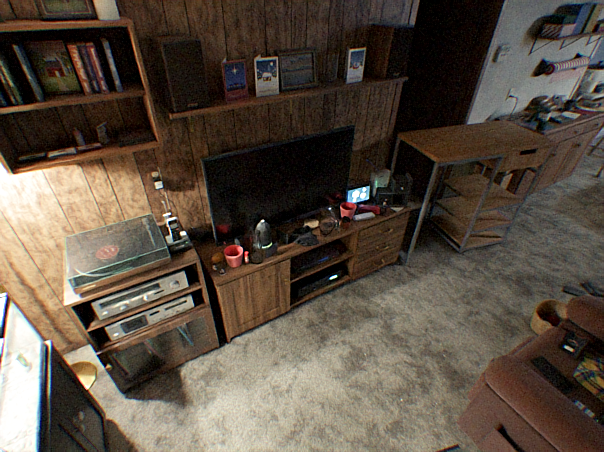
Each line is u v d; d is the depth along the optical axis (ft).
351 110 7.282
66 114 4.662
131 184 5.658
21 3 3.872
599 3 9.481
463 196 8.997
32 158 4.384
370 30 6.455
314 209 7.103
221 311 6.404
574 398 4.543
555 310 7.462
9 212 4.946
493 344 7.030
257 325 7.393
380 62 6.453
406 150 11.781
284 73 5.647
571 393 4.598
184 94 4.710
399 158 12.206
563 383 4.707
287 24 5.572
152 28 4.642
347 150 6.668
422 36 9.918
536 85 10.723
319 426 5.713
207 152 6.061
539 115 9.836
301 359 6.730
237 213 6.079
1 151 4.036
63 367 4.564
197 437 5.567
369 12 6.244
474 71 8.943
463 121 9.694
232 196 5.819
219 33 5.112
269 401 6.052
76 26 3.748
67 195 5.231
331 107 6.960
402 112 11.455
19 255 5.343
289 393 6.172
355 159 8.182
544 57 10.098
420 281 8.510
